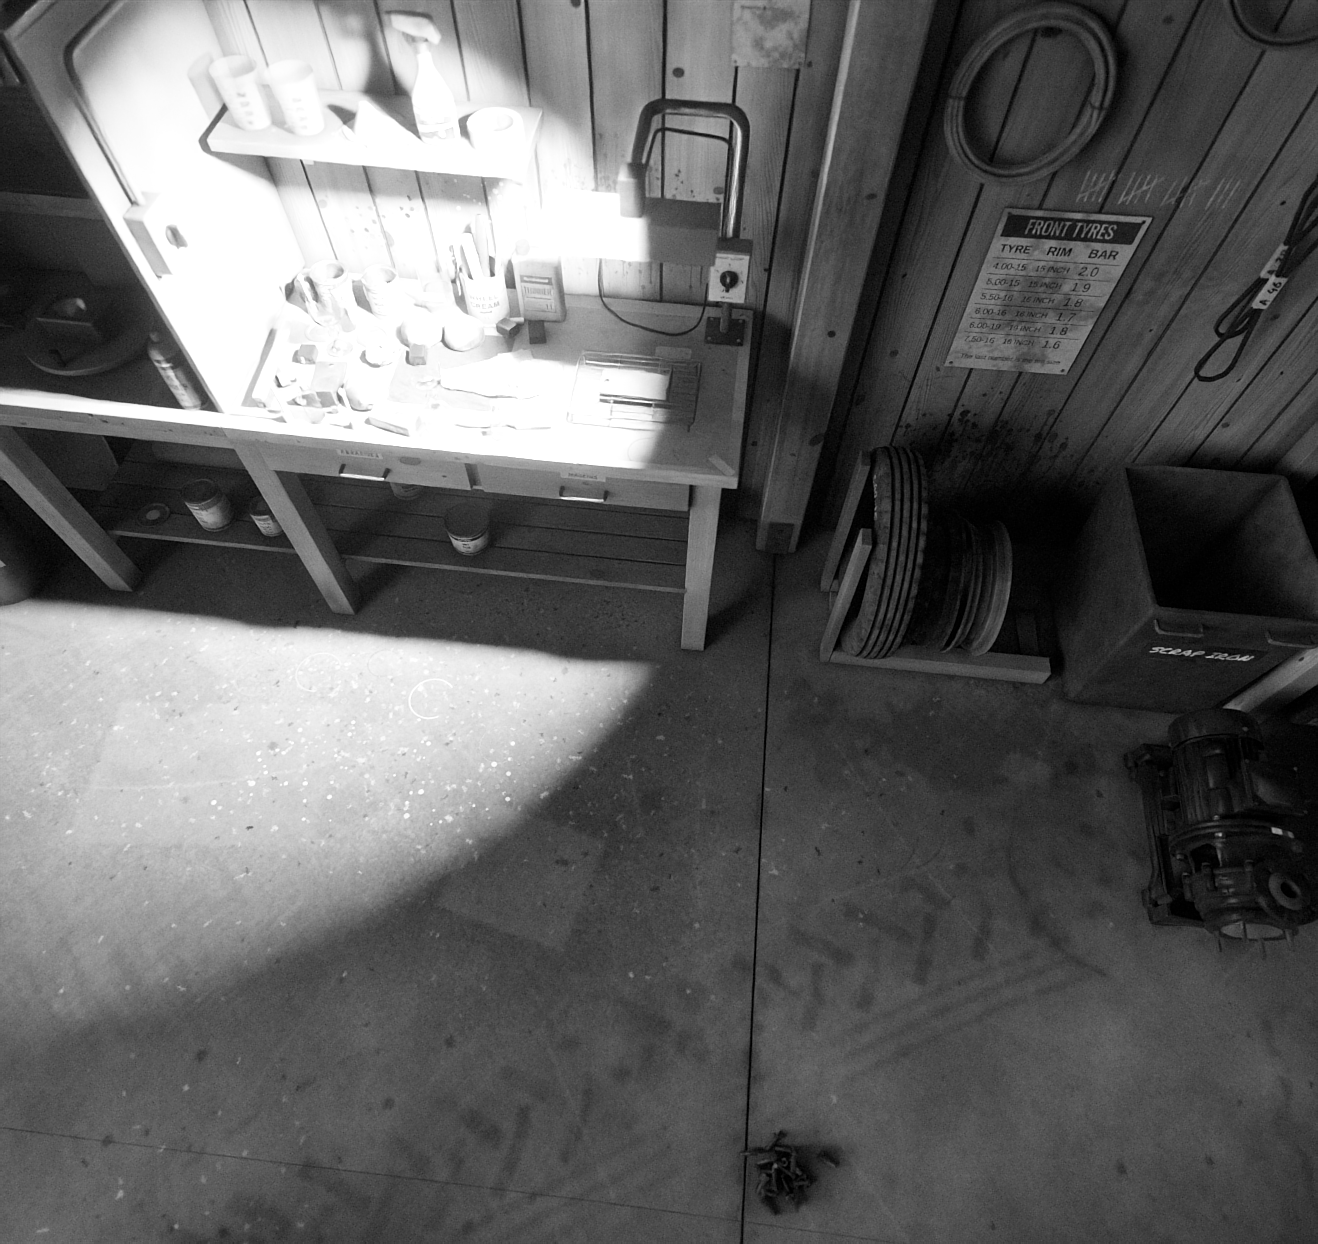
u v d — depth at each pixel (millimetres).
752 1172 1939
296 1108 1993
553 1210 1896
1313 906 1903
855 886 2281
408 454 1960
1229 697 2607
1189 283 2050
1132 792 2438
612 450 1938
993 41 1638
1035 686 2616
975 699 2589
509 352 2103
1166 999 2149
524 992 2128
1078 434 2478
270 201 2078
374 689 2573
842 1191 1923
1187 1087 2047
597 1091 2017
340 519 2635
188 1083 2017
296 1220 1882
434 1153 1949
